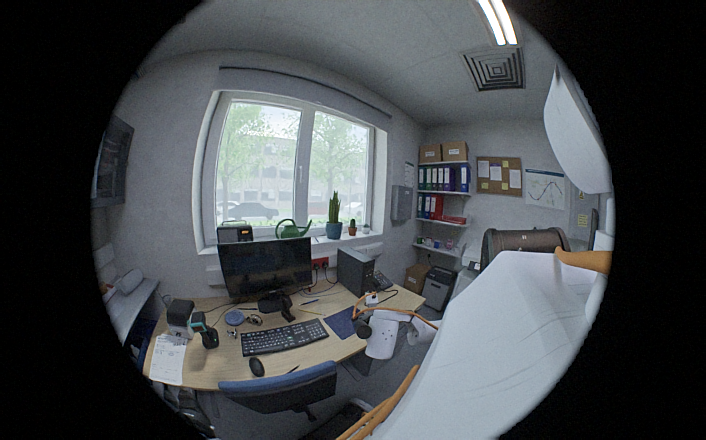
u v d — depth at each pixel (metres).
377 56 0.718
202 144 0.572
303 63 0.755
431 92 1.049
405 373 0.778
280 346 0.459
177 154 0.414
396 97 1.277
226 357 0.294
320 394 0.314
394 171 1.533
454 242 1.707
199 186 0.640
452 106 1.167
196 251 0.575
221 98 0.600
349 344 0.549
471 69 0.542
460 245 1.542
